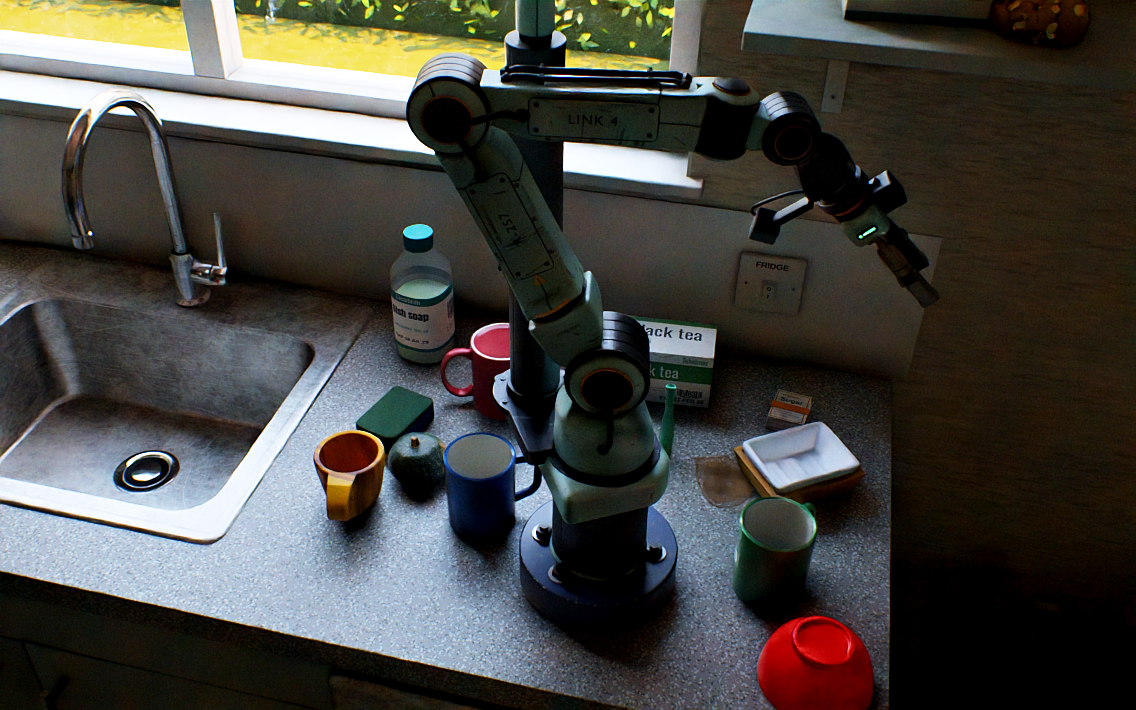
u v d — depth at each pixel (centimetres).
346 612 116.9
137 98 140.2
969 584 170.2
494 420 142.2
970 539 164.9
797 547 112.4
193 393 166.4
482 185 91.4
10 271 168.7
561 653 113.0
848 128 132.7
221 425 166.5
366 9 560.6
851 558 124.0
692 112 86.9
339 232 159.9
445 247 156.8
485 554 123.7
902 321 145.9
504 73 87.9
